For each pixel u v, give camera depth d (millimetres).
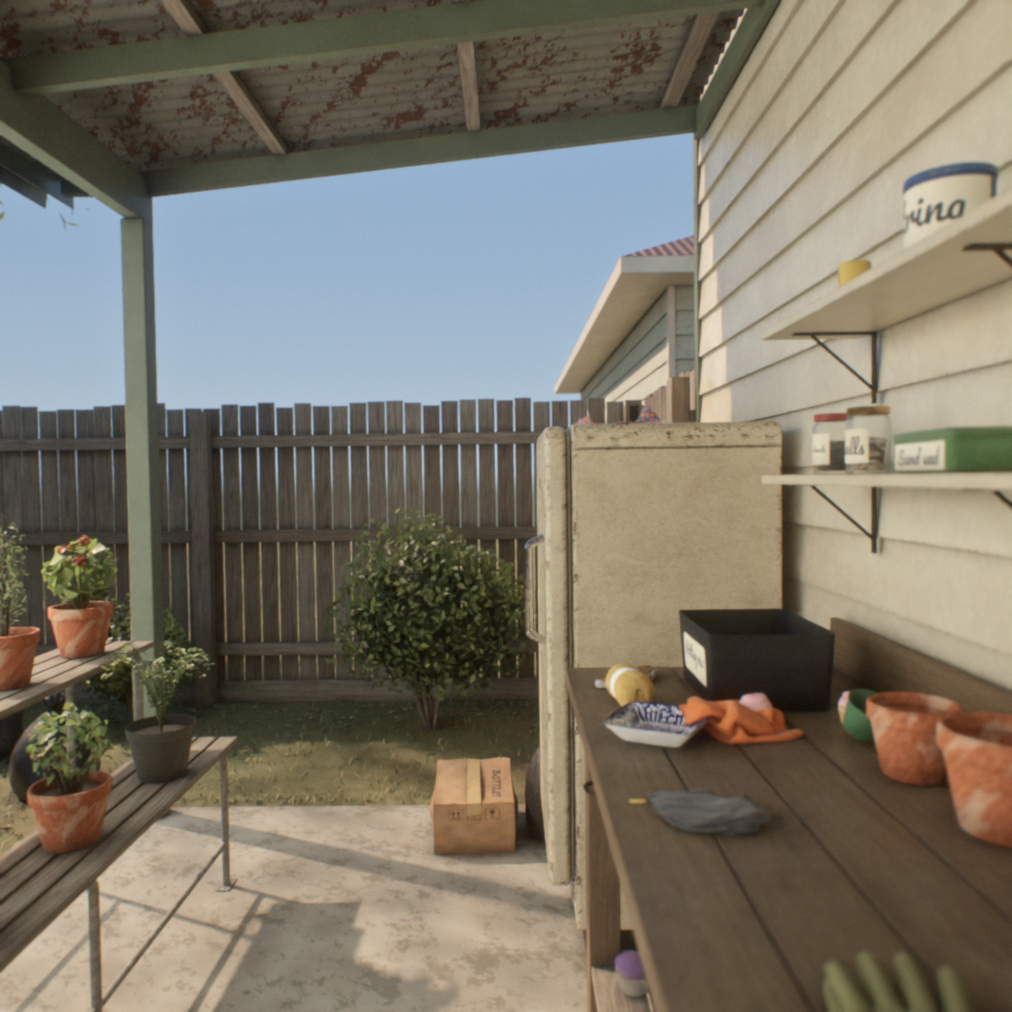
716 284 2993
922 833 1001
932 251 1072
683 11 2295
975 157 1329
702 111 3024
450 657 4058
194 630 4689
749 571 2125
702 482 2119
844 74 1857
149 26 2311
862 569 1782
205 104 2780
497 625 4125
